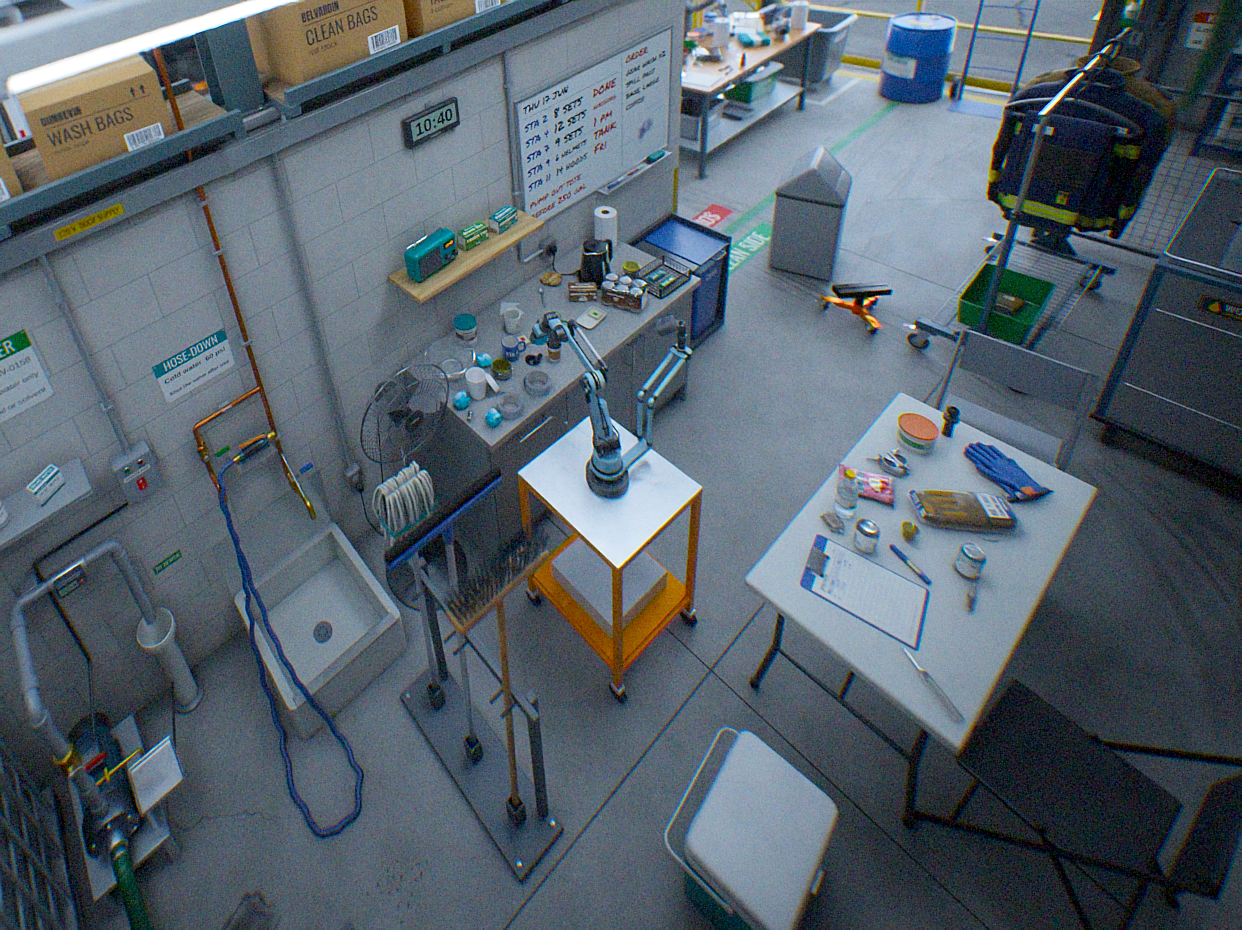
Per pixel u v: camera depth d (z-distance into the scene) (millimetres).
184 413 2682
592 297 3477
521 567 1934
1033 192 3639
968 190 5153
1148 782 1998
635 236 4230
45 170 2216
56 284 2211
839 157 5811
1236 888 2071
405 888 2361
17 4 7207
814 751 2501
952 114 6114
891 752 2465
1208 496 3036
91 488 2537
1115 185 3554
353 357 3130
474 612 1843
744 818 2127
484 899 2307
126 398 2516
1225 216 3046
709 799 2178
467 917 2277
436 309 3367
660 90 3935
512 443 2999
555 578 2962
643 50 3733
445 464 3324
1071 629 2696
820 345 4109
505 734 2694
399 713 2813
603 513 2537
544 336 2941
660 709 2684
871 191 5333
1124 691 2508
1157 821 1928
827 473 3409
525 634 2995
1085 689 2531
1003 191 3811
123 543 2687
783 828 2094
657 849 2345
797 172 4430
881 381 3822
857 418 3647
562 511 2570
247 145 2448
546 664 2882
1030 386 2967
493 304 3595
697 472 3526
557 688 2800
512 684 2158
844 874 2225
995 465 2554
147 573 2796
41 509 2292
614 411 3461
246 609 2884
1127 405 3142
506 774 2564
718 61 5924
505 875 2350
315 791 2634
